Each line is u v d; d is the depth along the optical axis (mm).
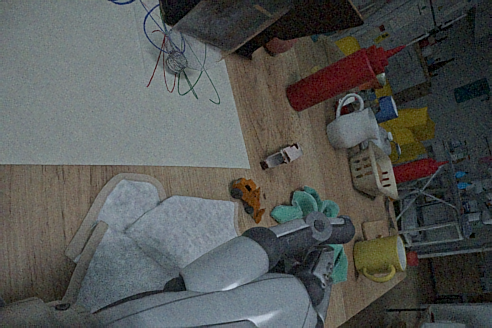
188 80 351
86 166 241
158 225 266
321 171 592
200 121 354
